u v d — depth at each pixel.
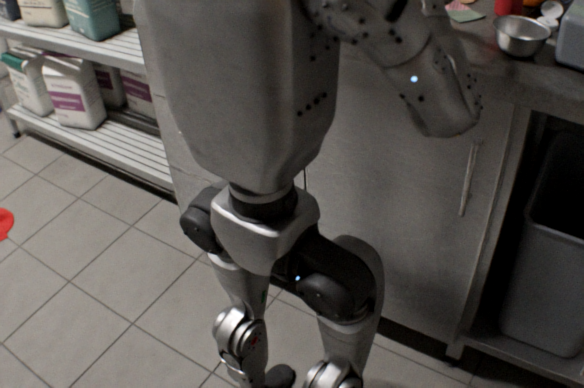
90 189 2.007
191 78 0.575
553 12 0.895
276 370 1.353
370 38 0.466
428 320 1.221
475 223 0.976
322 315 0.766
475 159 0.847
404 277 1.179
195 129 0.635
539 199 1.215
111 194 1.973
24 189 2.030
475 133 0.865
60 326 1.514
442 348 1.395
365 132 0.999
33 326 1.515
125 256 1.726
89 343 1.466
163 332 1.490
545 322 1.099
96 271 1.680
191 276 1.648
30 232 1.836
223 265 0.931
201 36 0.521
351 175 1.086
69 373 1.388
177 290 1.607
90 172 2.086
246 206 0.700
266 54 0.494
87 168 2.108
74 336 1.485
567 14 0.719
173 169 1.446
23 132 2.362
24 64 1.957
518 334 1.174
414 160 0.973
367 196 1.096
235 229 0.726
